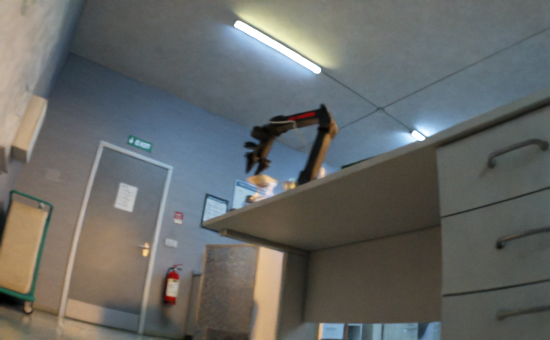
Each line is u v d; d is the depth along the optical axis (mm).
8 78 1501
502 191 656
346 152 6026
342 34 3677
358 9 3331
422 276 1349
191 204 4761
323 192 1174
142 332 3873
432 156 882
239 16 3601
